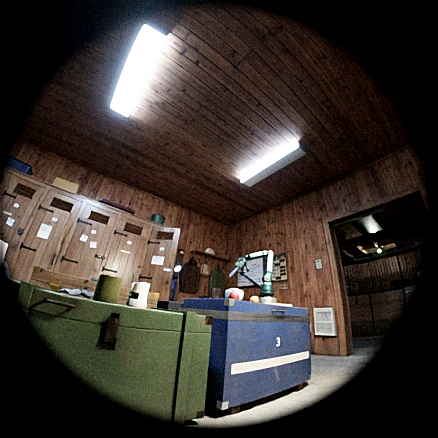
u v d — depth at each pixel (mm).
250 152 3066
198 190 4136
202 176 3704
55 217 2602
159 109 2505
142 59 1860
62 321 578
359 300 5106
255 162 3252
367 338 3999
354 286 5357
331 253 2989
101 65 1968
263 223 4516
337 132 2539
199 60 1922
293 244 3661
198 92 2261
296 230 3720
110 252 2937
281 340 1183
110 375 592
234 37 1688
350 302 5289
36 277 1045
